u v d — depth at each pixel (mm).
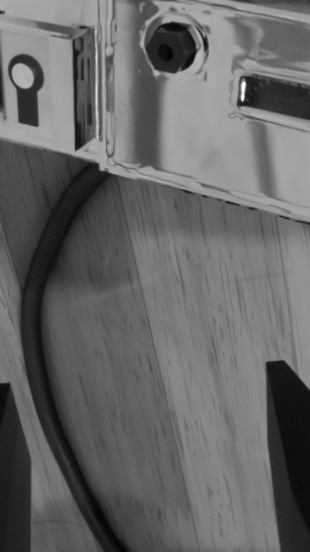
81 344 271
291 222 216
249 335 239
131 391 271
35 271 256
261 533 275
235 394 252
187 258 236
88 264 254
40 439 302
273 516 269
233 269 231
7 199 256
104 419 282
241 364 245
